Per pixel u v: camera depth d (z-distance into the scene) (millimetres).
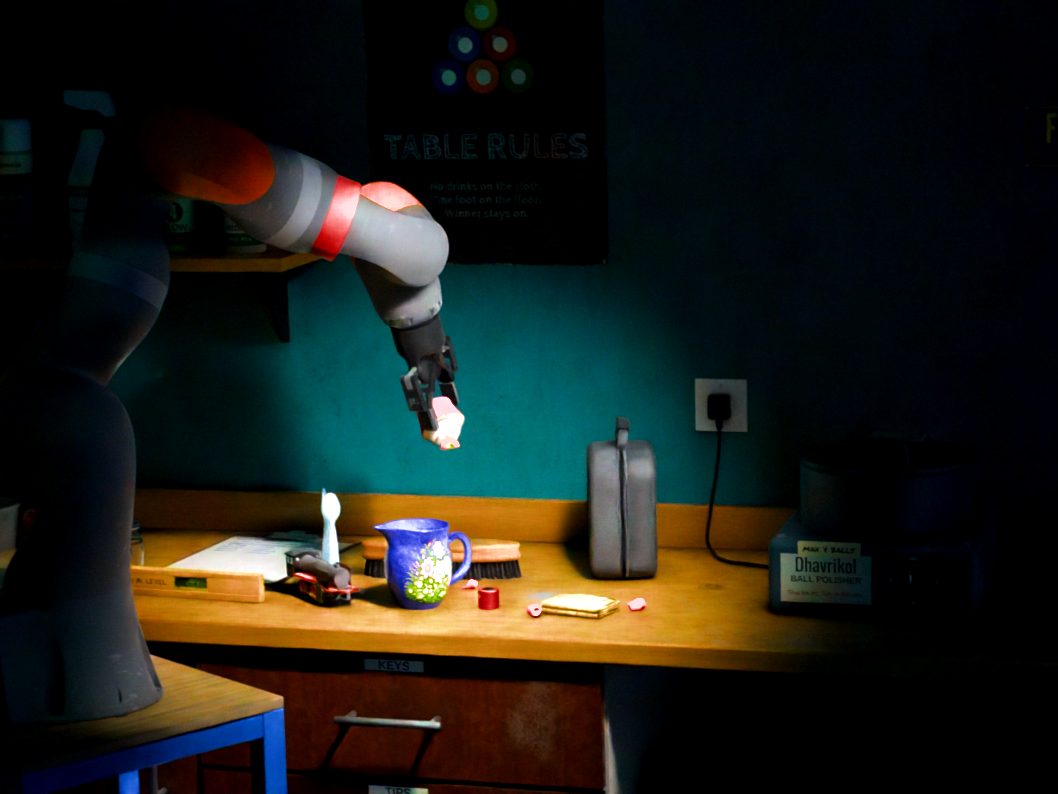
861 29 4018
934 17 3985
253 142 3572
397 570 3831
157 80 4352
